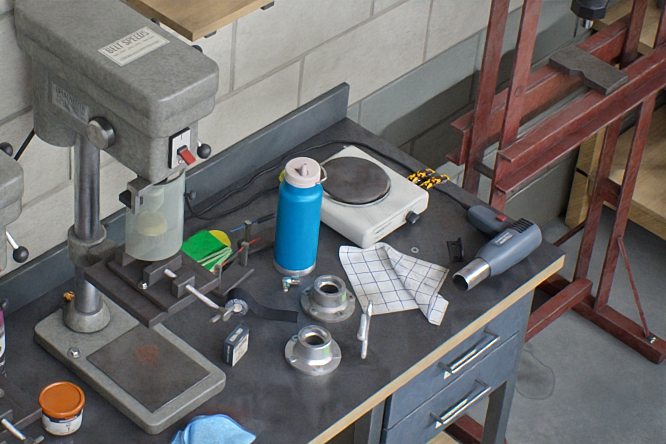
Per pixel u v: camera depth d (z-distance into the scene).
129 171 3.556
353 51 3.965
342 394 3.316
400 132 4.290
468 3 4.244
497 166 3.939
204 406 3.274
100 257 3.239
